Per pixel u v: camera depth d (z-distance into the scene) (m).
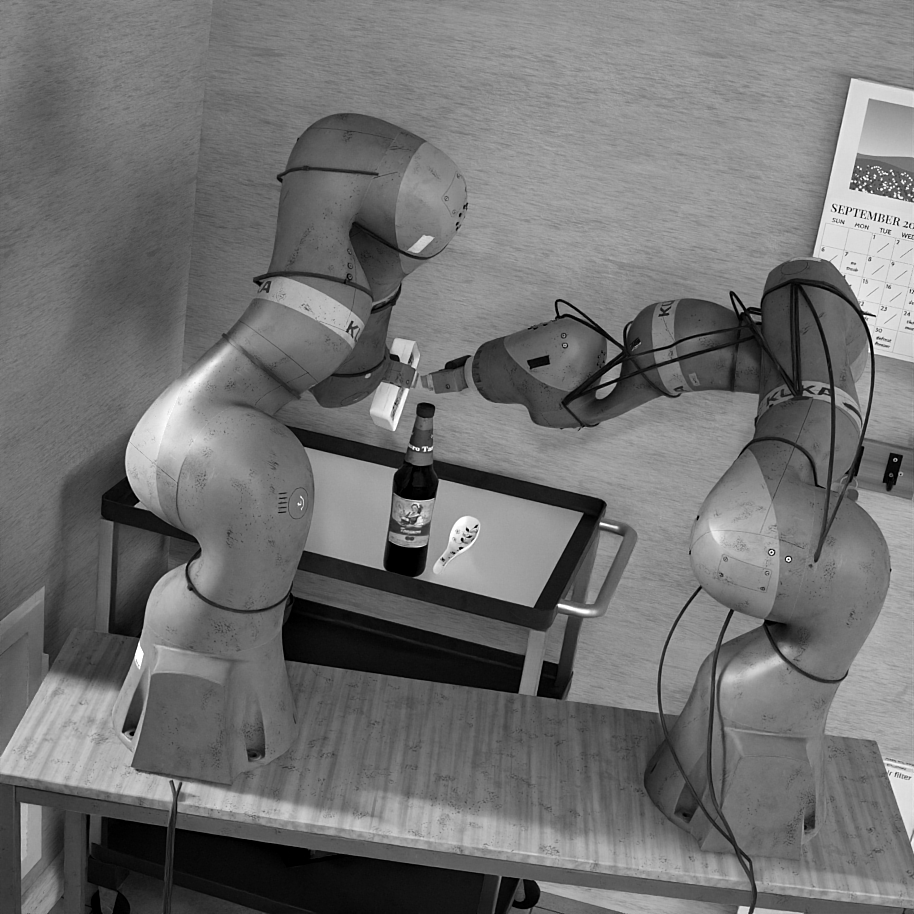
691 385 2.188
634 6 2.391
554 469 2.711
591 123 2.477
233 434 1.782
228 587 1.818
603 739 2.085
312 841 1.843
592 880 1.843
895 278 2.417
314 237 1.848
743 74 2.382
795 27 2.334
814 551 1.772
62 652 2.102
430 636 2.843
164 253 2.646
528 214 2.560
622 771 2.019
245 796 1.860
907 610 2.622
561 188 2.529
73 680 2.042
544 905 2.985
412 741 2.021
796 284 2.025
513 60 2.474
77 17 2.148
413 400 2.738
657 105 2.437
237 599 1.828
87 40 2.194
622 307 2.573
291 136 2.624
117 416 2.619
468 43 2.484
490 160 2.545
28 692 2.498
